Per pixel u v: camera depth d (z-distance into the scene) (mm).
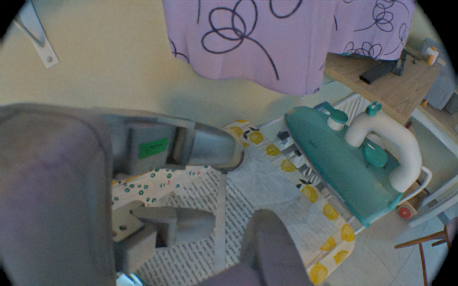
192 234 109
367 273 815
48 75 189
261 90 446
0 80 142
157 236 112
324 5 66
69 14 155
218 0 70
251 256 60
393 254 842
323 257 213
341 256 209
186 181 307
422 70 383
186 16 86
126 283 204
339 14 144
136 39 230
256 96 452
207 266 220
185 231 105
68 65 199
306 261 212
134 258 77
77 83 223
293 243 57
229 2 72
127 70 256
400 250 844
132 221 88
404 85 311
